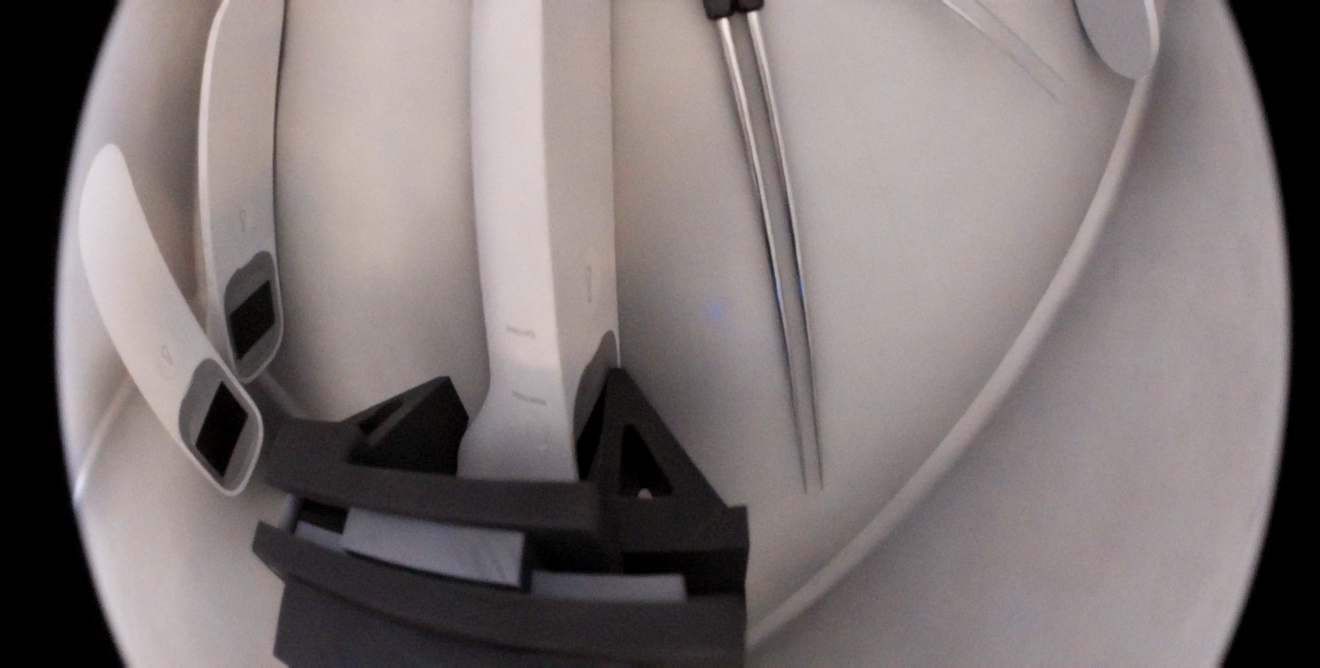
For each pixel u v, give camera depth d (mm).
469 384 145
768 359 131
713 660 55
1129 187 83
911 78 95
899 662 115
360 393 154
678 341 131
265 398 157
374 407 106
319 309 140
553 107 76
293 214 124
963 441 134
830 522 157
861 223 113
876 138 103
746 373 133
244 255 109
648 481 121
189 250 125
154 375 62
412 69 103
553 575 69
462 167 115
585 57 86
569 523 66
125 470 55
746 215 115
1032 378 114
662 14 96
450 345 139
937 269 115
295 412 165
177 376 75
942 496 135
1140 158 77
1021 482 104
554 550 72
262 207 114
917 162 104
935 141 101
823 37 95
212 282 95
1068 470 87
